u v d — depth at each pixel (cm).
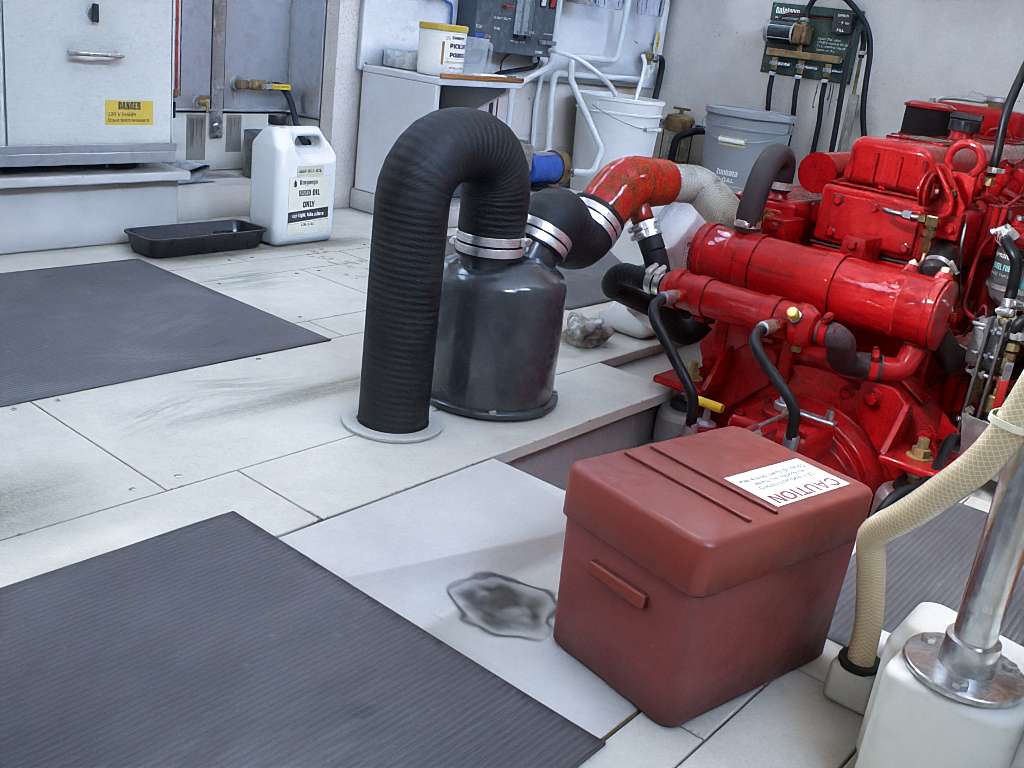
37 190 202.9
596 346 191.2
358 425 140.1
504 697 88.0
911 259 163.7
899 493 140.0
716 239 167.2
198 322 175.1
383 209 129.9
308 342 172.0
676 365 151.0
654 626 85.6
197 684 84.6
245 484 120.6
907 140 170.7
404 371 136.2
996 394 150.1
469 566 109.1
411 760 79.1
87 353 154.5
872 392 155.0
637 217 169.4
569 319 191.5
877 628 89.6
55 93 197.7
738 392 170.3
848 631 104.9
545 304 146.3
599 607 91.0
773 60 355.3
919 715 75.5
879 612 88.7
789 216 173.5
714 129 343.5
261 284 203.7
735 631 87.2
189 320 175.5
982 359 152.2
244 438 133.0
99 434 128.6
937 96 328.1
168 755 76.3
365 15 271.7
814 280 156.3
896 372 152.4
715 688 88.6
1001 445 67.4
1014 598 115.1
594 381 171.8
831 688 93.0
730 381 170.9
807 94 355.7
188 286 195.1
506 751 81.5
